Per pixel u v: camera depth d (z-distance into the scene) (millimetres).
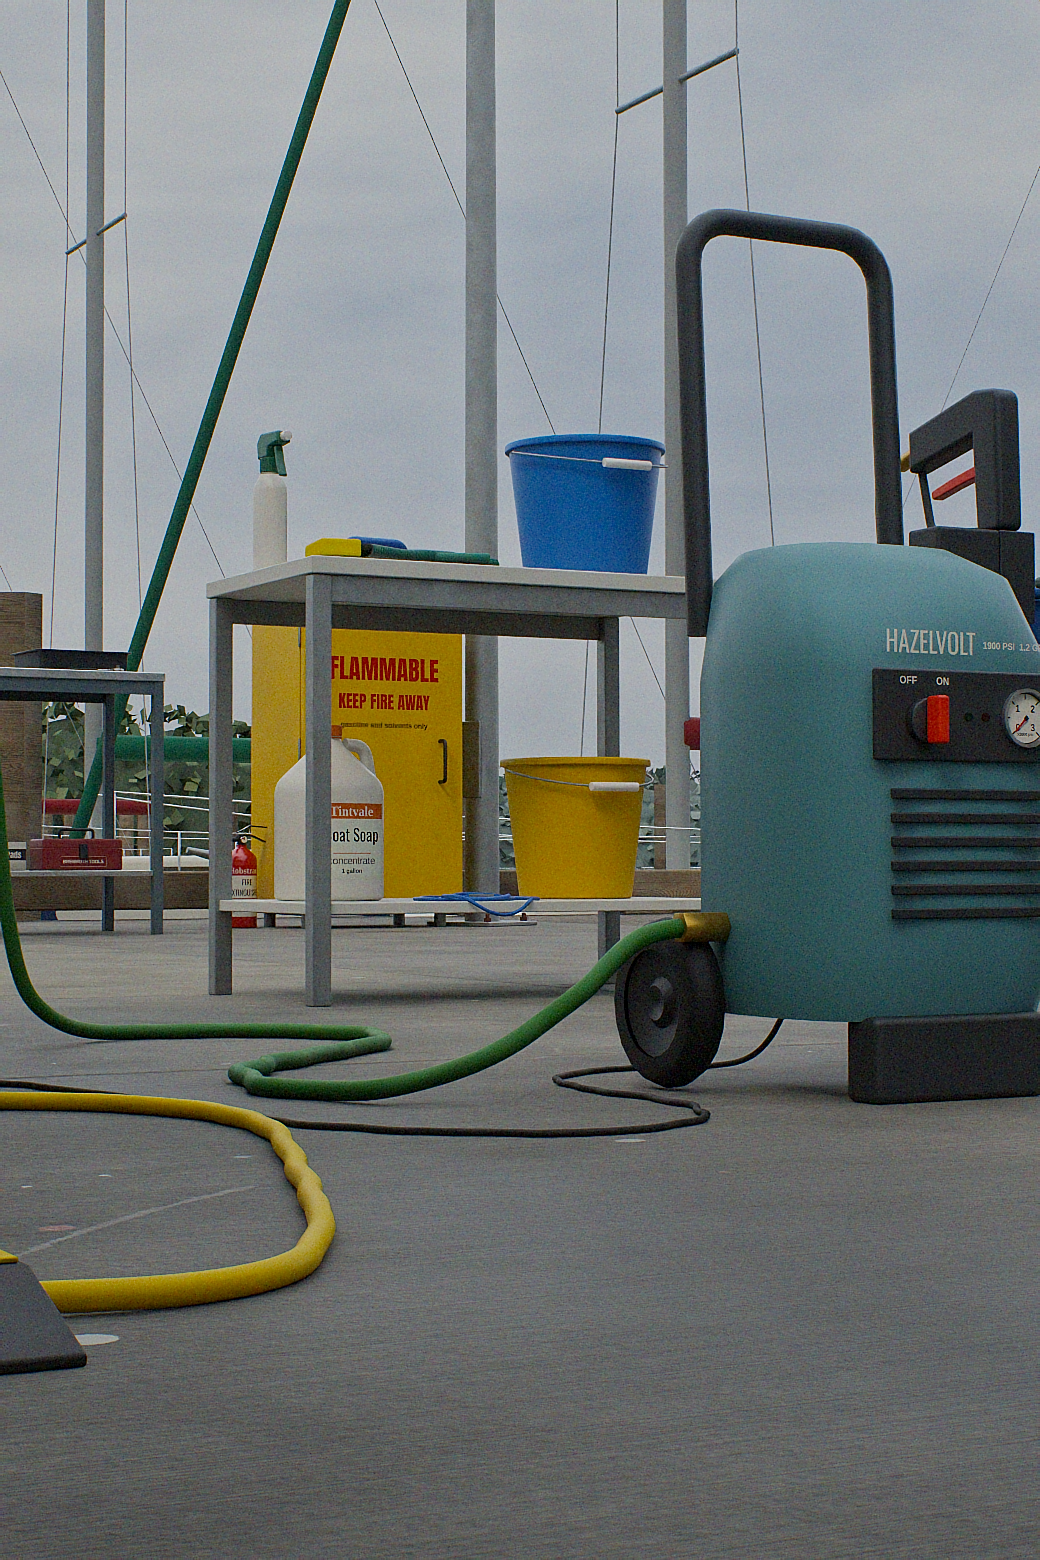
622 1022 2577
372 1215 1634
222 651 4378
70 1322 1255
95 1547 842
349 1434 1008
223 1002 4133
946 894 2390
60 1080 2654
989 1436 1002
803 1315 1270
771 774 2430
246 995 4350
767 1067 2803
